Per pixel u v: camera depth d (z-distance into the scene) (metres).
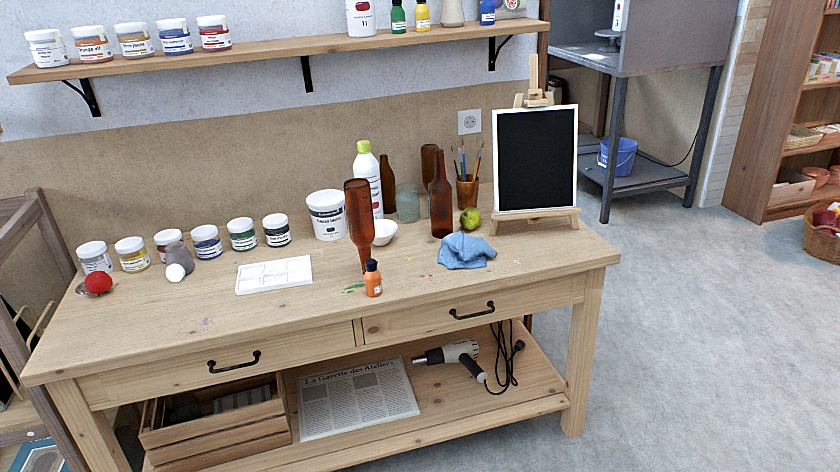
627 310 2.463
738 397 1.976
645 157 3.516
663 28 2.705
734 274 2.671
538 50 1.762
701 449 1.788
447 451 1.835
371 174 1.590
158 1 1.416
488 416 1.744
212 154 1.637
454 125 1.809
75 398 1.256
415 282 1.400
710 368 2.113
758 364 2.119
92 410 1.288
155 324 1.299
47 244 1.592
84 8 1.379
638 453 1.788
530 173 1.523
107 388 1.267
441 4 1.615
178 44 1.347
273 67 1.569
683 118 3.312
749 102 3.001
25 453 1.728
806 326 2.301
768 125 2.909
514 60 1.760
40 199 1.531
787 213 3.133
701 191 3.278
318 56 1.588
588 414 1.943
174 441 1.540
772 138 2.899
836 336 2.237
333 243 1.608
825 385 2.005
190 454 1.580
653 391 2.024
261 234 1.684
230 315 1.315
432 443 1.679
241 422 1.583
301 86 1.615
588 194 3.576
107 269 1.511
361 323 1.387
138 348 1.222
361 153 1.578
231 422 1.572
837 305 2.415
